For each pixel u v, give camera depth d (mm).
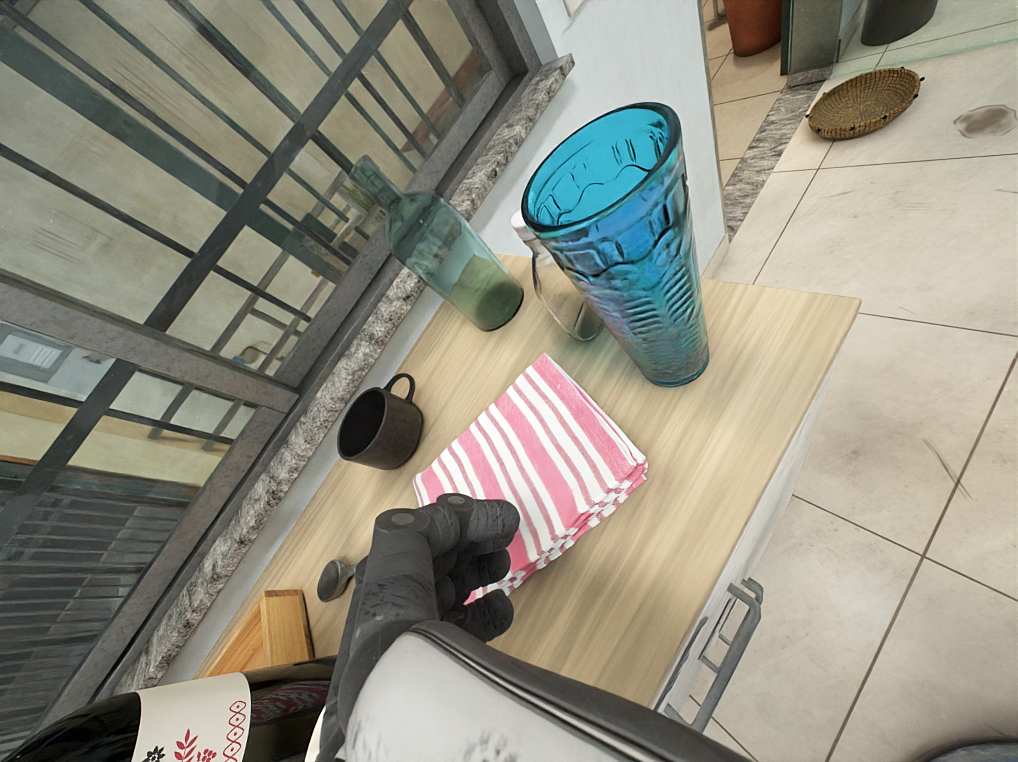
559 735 51
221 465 506
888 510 816
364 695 61
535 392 358
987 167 994
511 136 553
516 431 359
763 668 819
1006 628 664
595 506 269
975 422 798
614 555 266
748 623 336
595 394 337
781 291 280
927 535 767
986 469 760
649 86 755
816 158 1305
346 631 107
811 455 939
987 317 862
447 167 603
